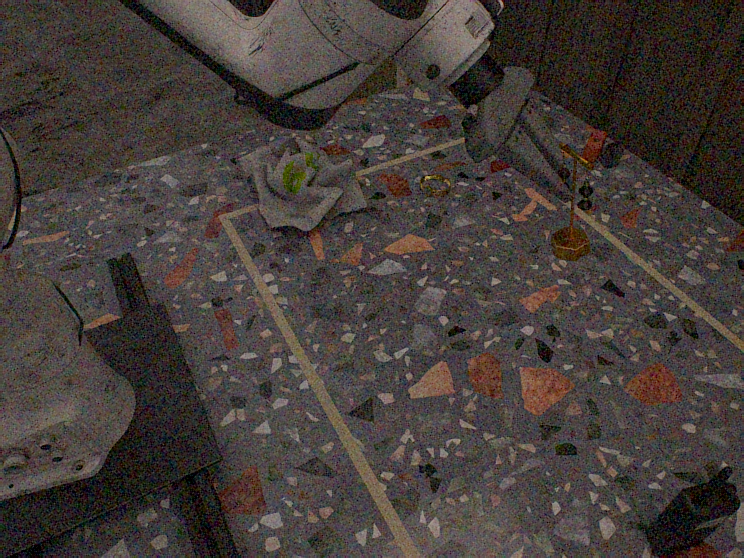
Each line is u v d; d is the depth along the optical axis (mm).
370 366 832
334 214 1059
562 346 847
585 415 766
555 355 836
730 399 775
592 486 697
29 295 537
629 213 1054
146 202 1118
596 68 1394
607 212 1058
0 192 509
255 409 787
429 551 650
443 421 766
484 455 730
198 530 634
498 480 707
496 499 690
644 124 1332
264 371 831
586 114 1480
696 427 747
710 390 786
